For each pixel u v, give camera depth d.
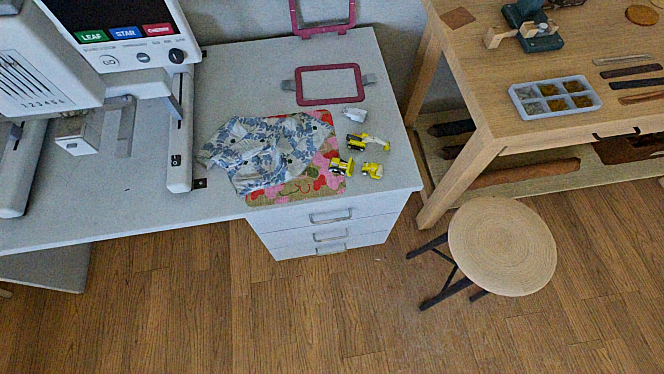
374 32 1.275
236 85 1.087
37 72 0.627
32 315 1.490
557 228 1.654
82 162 0.960
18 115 0.717
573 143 1.015
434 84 1.614
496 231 0.988
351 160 0.918
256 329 1.456
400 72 1.498
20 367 1.401
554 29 0.933
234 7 1.092
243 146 0.966
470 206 1.022
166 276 1.561
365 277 1.552
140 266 1.583
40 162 0.960
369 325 1.460
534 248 0.964
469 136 1.627
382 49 1.358
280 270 1.569
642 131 1.019
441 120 1.672
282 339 1.438
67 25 0.570
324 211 1.027
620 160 1.516
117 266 1.583
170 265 1.584
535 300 1.504
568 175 1.528
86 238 0.861
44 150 0.978
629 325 1.457
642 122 0.874
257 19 1.144
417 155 1.604
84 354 1.419
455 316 1.475
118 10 0.561
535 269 0.937
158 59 0.661
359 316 1.477
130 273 1.568
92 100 0.711
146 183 0.928
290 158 0.959
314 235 1.210
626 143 1.421
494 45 0.949
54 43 0.611
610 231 1.646
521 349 1.416
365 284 1.538
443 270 1.565
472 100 0.893
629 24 0.997
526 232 0.986
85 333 1.455
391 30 1.280
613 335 1.440
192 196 0.910
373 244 1.521
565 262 1.579
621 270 1.562
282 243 1.265
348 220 1.145
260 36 1.207
